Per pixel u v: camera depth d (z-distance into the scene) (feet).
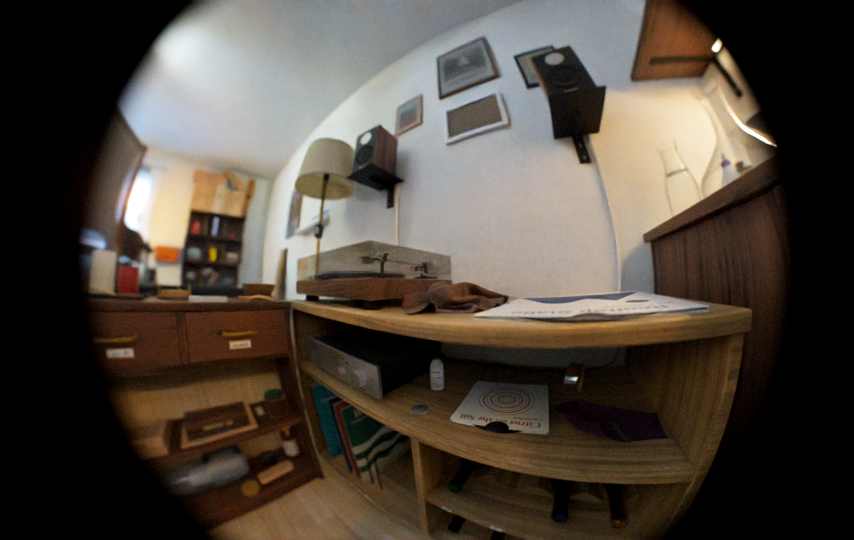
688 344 0.502
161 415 0.634
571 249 1.780
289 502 1.000
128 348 0.422
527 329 0.687
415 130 3.014
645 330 0.451
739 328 0.230
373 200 3.377
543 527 0.528
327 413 1.851
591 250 1.667
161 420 0.558
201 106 2.870
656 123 1.183
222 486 0.709
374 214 3.324
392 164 2.856
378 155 2.562
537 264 1.962
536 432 0.839
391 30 2.792
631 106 1.323
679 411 0.441
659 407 0.616
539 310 0.915
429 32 2.923
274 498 0.962
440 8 2.323
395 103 3.414
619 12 1.080
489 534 0.788
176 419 0.745
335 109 5.091
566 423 0.850
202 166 5.213
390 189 3.109
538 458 0.645
